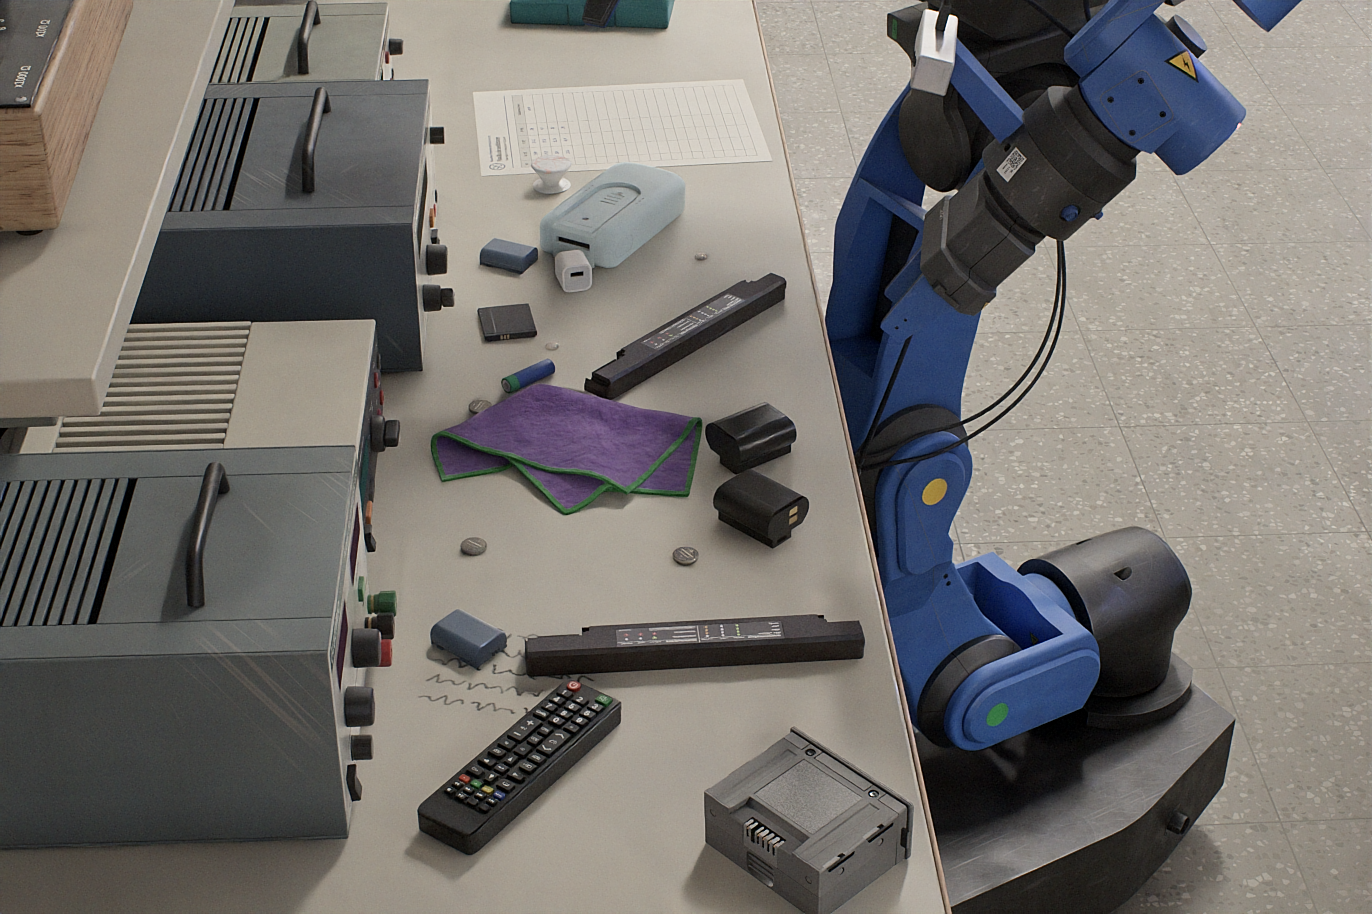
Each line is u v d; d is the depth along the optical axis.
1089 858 2.371
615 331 1.928
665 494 1.710
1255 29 4.754
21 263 1.146
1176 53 1.468
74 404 1.054
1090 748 2.491
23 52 1.181
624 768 1.442
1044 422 3.396
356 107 1.973
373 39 2.211
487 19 2.541
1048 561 2.482
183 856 1.370
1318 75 4.543
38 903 1.334
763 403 1.765
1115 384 3.492
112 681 1.294
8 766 1.326
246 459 1.466
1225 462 3.301
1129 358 3.561
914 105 2.048
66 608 1.400
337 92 2.001
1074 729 2.519
